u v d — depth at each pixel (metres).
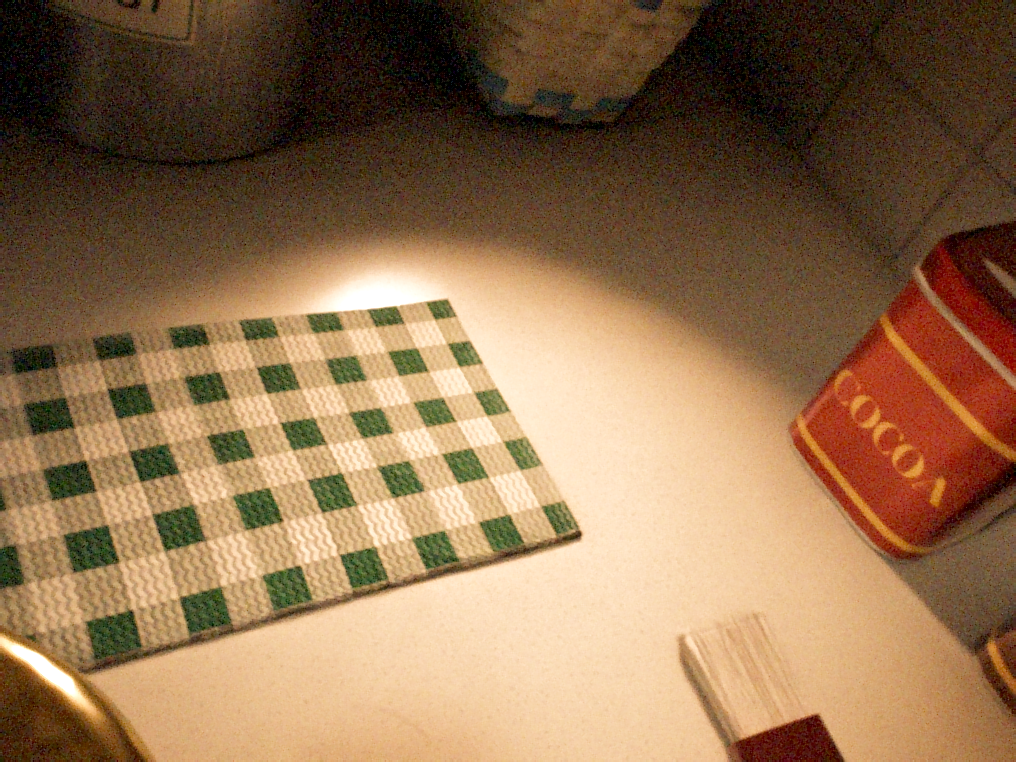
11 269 0.404
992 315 0.377
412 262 0.483
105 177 0.455
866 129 0.625
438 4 0.585
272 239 0.463
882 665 0.410
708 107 0.683
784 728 0.361
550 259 0.518
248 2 0.418
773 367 0.517
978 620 0.444
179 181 0.469
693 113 0.670
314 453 0.388
